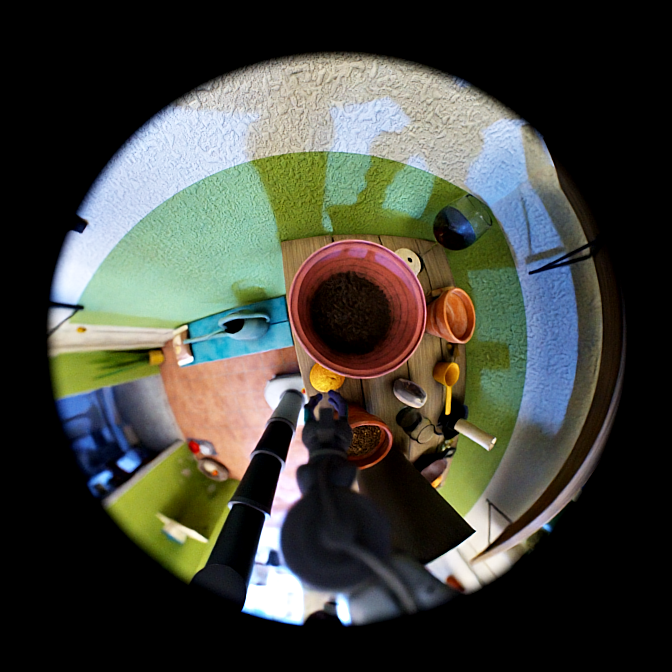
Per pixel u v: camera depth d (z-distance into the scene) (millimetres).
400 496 150
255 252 303
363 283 282
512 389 199
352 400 308
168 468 521
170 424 897
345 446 111
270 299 677
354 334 275
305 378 294
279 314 685
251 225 208
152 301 256
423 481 179
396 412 325
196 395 983
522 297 158
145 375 686
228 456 1022
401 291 246
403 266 212
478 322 305
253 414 1076
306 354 293
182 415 941
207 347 626
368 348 283
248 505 150
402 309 257
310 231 282
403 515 109
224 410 1032
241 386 1061
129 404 722
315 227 271
